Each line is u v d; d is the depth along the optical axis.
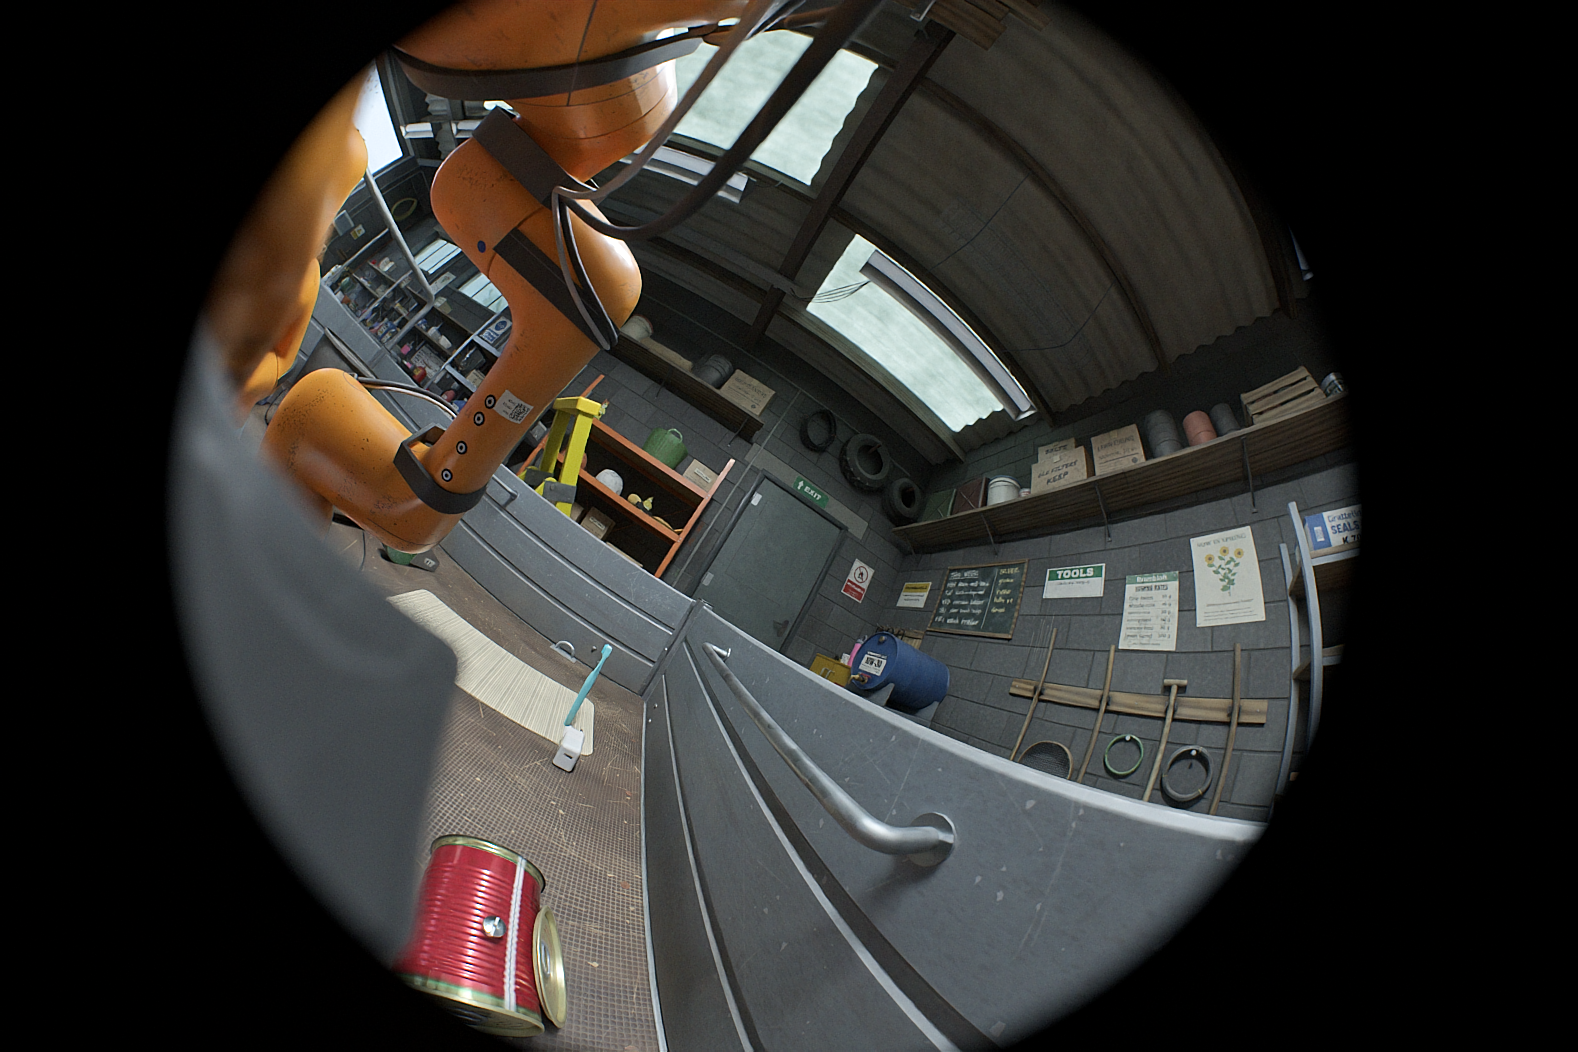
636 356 2.435
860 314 2.331
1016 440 2.289
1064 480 1.342
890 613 2.695
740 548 2.518
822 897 0.080
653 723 0.537
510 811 0.164
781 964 0.050
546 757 0.288
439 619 0.367
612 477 1.994
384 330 1.335
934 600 2.297
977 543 2.198
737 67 0.722
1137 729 0.515
